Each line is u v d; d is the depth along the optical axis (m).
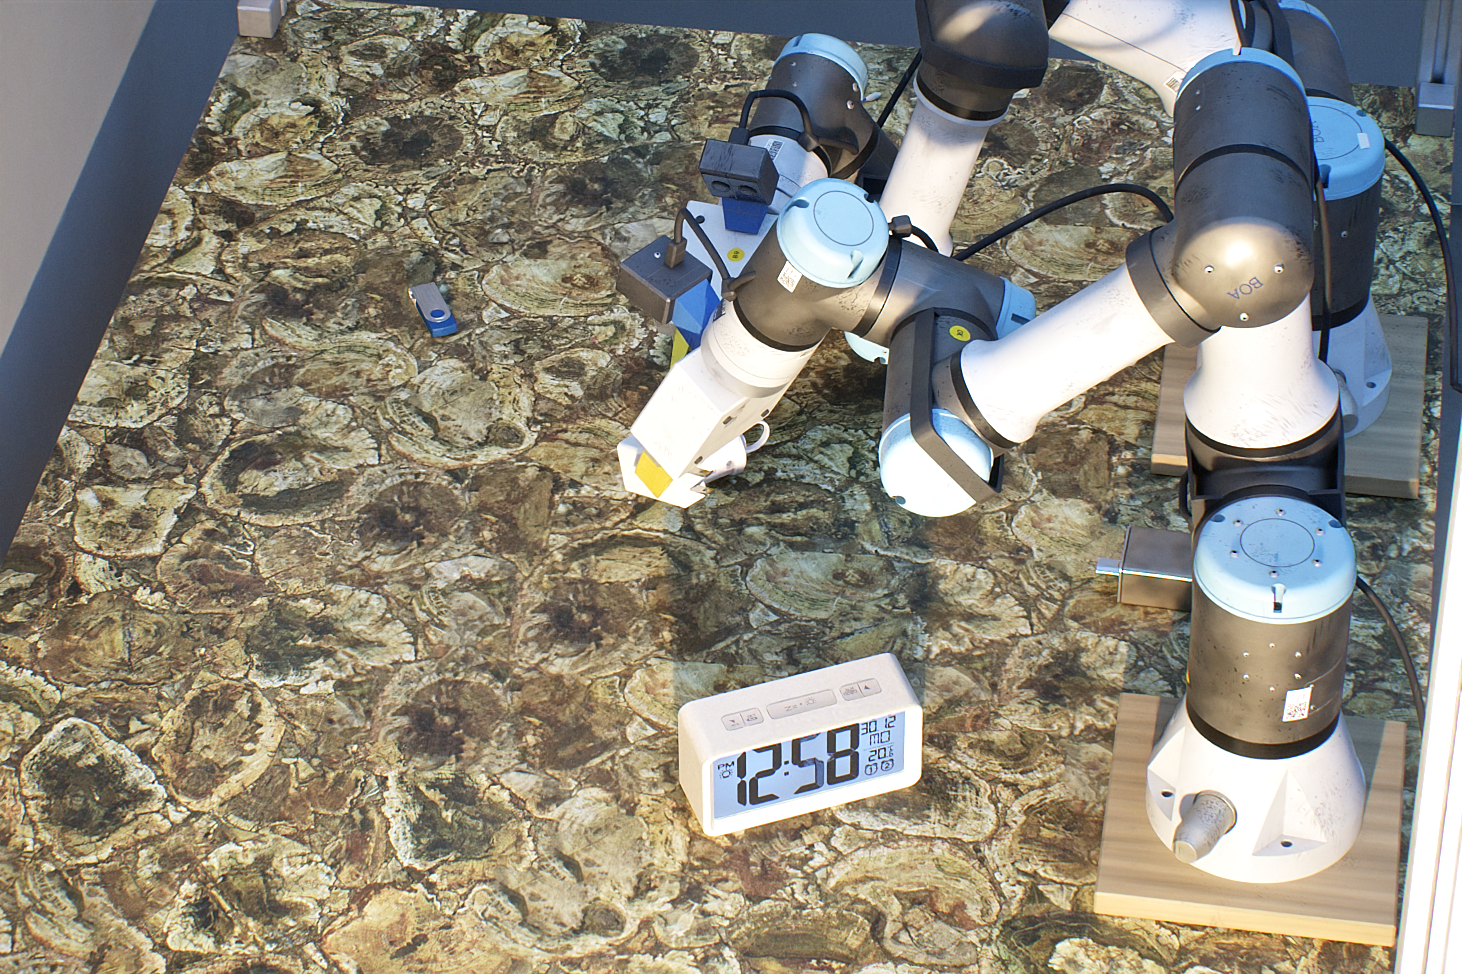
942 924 2.495
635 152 3.105
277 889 2.529
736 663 2.674
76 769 2.612
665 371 2.905
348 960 2.482
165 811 2.582
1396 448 2.798
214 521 2.792
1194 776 2.483
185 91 3.465
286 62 3.205
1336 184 2.697
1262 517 2.434
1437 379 2.881
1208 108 2.372
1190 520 2.499
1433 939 1.869
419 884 2.529
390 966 2.478
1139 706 2.611
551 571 2.746
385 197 3.068
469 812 2.576
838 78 2.847
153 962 2.485
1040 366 2.363
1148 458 2.823
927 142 2.731
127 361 2.926
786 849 2.546
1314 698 2.436
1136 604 2.708
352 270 3.001
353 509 2.798
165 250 3.024
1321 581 2.390
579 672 2.671
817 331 2.501
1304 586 2.387
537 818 2.571
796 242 2.445
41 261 3.077
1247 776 2.464
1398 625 2.690
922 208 2.756
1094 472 2.813
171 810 2.582
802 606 2.715
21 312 3.035
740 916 2.503
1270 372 2.455
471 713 2.644
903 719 2.560
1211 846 2.456
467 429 2.861
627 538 2.770
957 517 2.780
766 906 2.509
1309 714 2.442
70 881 2.537
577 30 3.230
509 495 2.806
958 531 2.769
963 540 2.762
